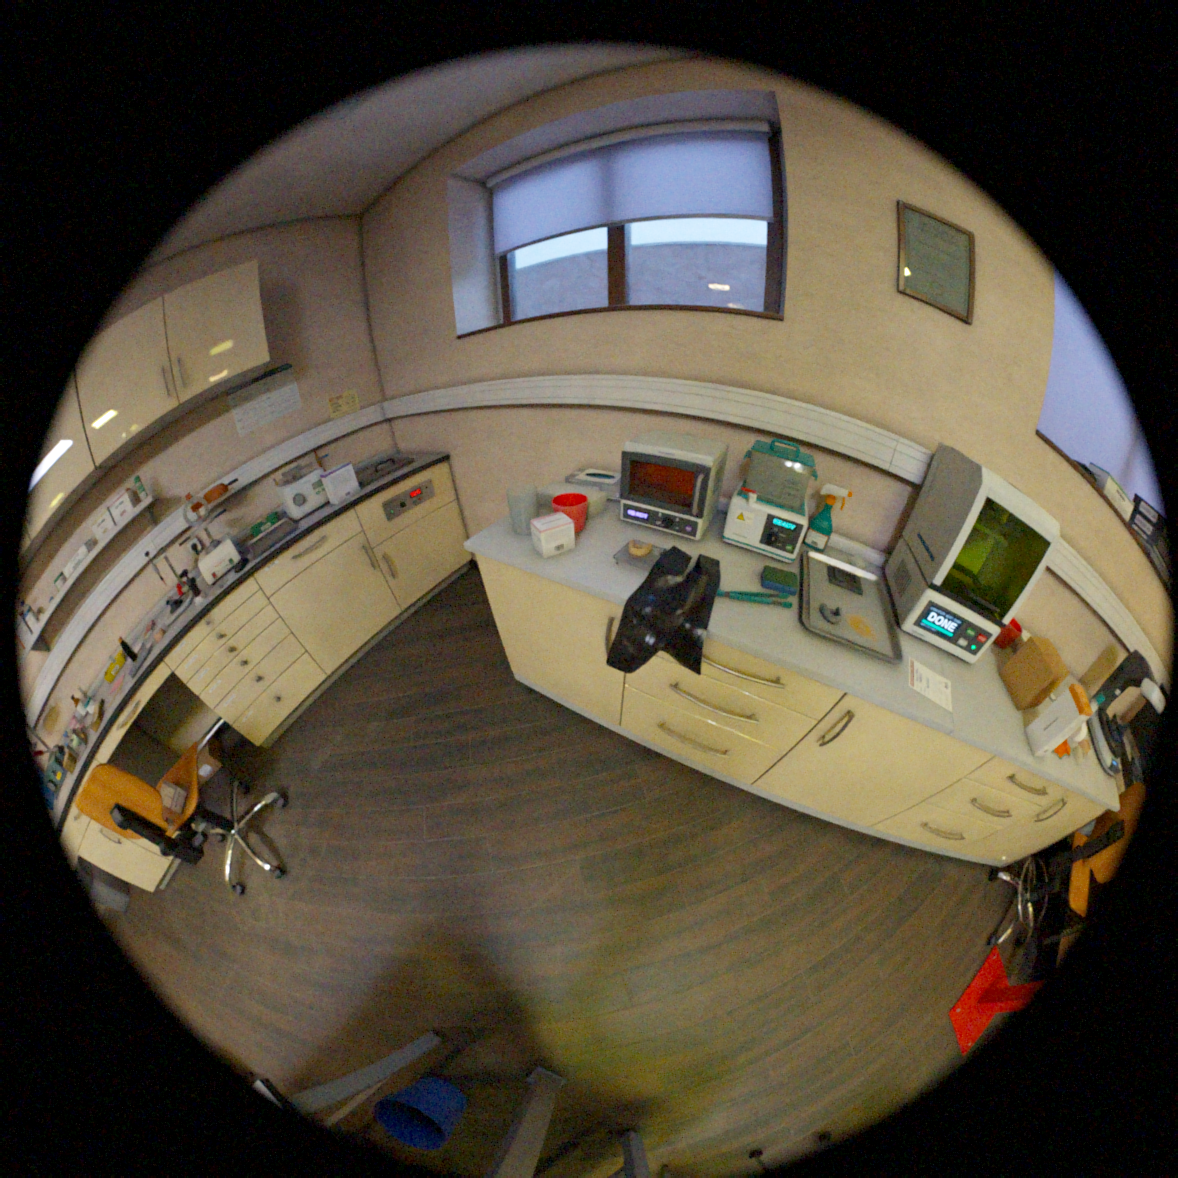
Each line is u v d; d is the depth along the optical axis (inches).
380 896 31.10
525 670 52.15
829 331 21.28
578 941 29.70
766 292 27.30
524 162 18.22
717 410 33.24
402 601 69.67
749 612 27.19
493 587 41.10
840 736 25.53
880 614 26.40
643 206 22.64
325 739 49.43
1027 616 20.50
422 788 45.01
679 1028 19.17
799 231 14.15
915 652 22.68
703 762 41.74
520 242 32.82
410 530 64.96
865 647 22.52
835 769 28.53
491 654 66.06
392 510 58.58
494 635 69.98
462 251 32.34
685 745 41.18
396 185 18.24
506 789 45.93
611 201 23.21
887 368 20.00
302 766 44.46
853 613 26.59
